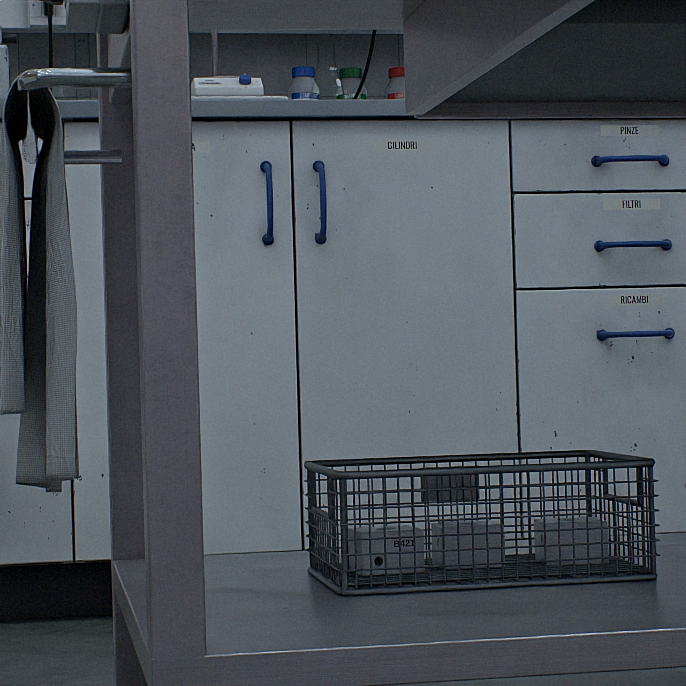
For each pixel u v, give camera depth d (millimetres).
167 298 1252
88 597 3107
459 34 1713
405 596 1531
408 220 3146
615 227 3212
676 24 1547
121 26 1499
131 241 1895
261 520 3093
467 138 3167
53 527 3031
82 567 3106
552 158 3193
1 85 3104
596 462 1581
